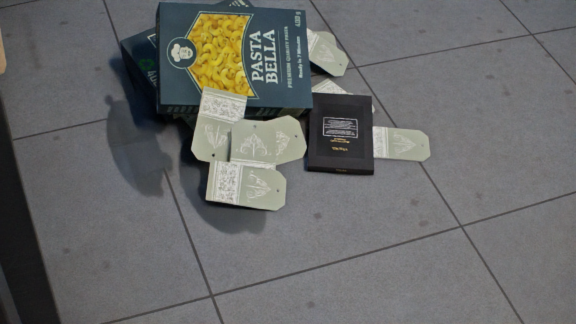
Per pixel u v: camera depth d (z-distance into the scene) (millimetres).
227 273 865
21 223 617
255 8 1023
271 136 975
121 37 1138
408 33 1181
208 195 920
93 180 946
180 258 875
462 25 1206
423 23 1202
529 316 846
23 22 1154
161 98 958
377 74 1110
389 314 840
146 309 827
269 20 1024
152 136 1002
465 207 950
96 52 1112
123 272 858
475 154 1013
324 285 862
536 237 923
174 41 981
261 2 1214
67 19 1162
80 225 898
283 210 931
